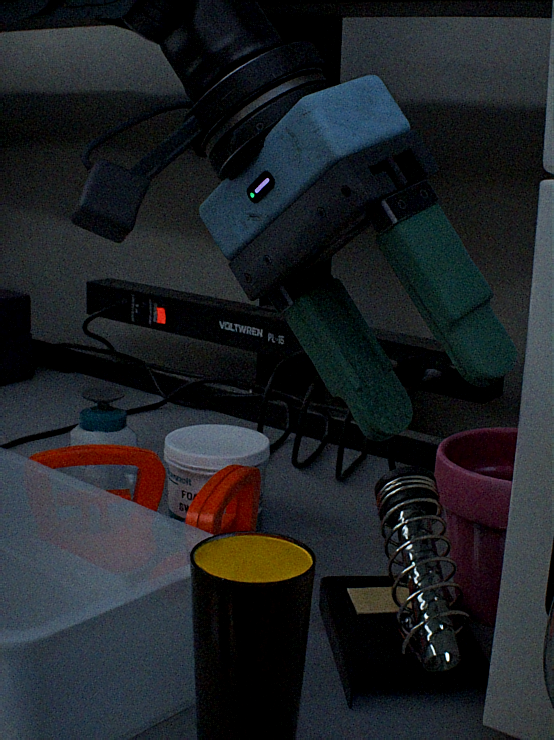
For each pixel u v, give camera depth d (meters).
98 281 1.393
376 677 0.653
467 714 0.657
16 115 1.721
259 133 0.422
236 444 0.908
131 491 1.028
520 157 1.170
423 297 0.410
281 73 0.420
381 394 0.469
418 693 0.682
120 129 0.422
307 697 0.674
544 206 0.527
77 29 1.596
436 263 0.409
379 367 0.474
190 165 1.490
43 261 1.730
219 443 0.908
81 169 1.637
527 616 0.569
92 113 1.602
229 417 1.288
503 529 0.729
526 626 0.571
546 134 0.524
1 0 0.377
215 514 0.742
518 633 0.575
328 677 0.700
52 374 1.451
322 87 0.432
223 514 0.830
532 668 0.572
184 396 1.337
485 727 0.642
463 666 0.667
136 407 1.289
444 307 0.405
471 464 0.842
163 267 1.555
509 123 1.172
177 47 0.442
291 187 0.423
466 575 0.775
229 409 1.291
